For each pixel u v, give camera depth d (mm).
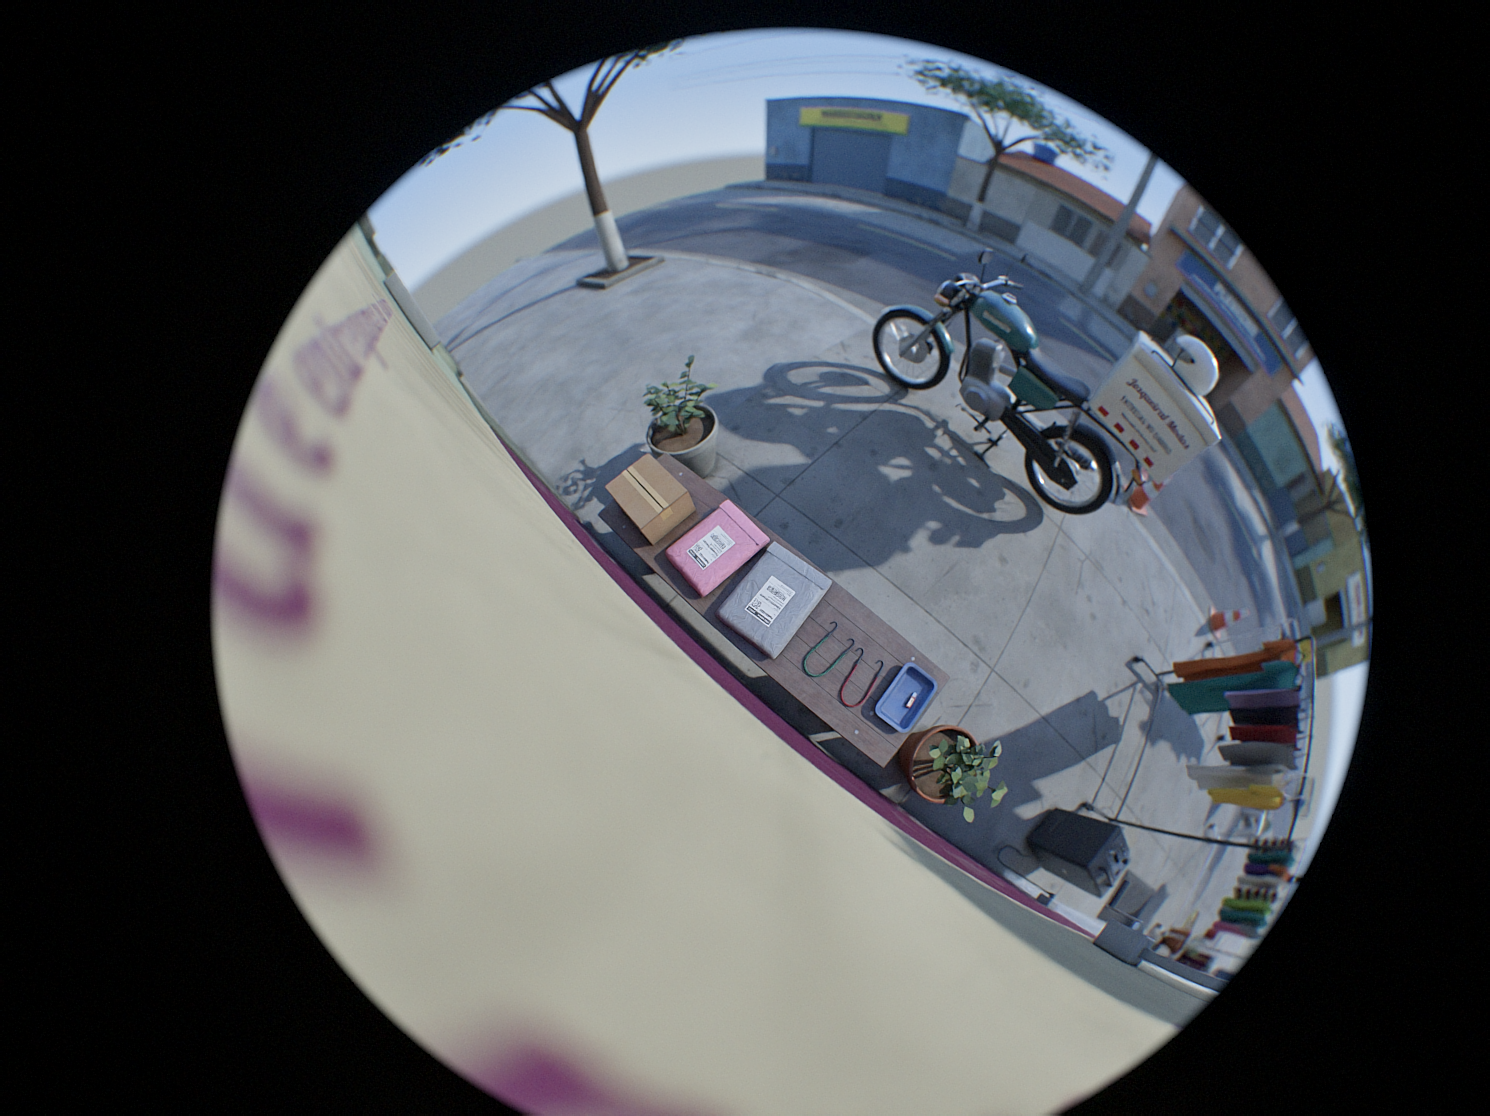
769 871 120
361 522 52
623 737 139
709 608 1189
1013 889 764
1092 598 1730
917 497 1856
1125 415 902
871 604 1676
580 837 64
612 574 779
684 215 3986
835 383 2105
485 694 76
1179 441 721
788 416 1996
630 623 425
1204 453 2614
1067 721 1519
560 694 122
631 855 73
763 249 2991
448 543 115
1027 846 1321
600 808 82
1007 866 1173
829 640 1170
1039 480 1792
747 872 108
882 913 138
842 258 2931
